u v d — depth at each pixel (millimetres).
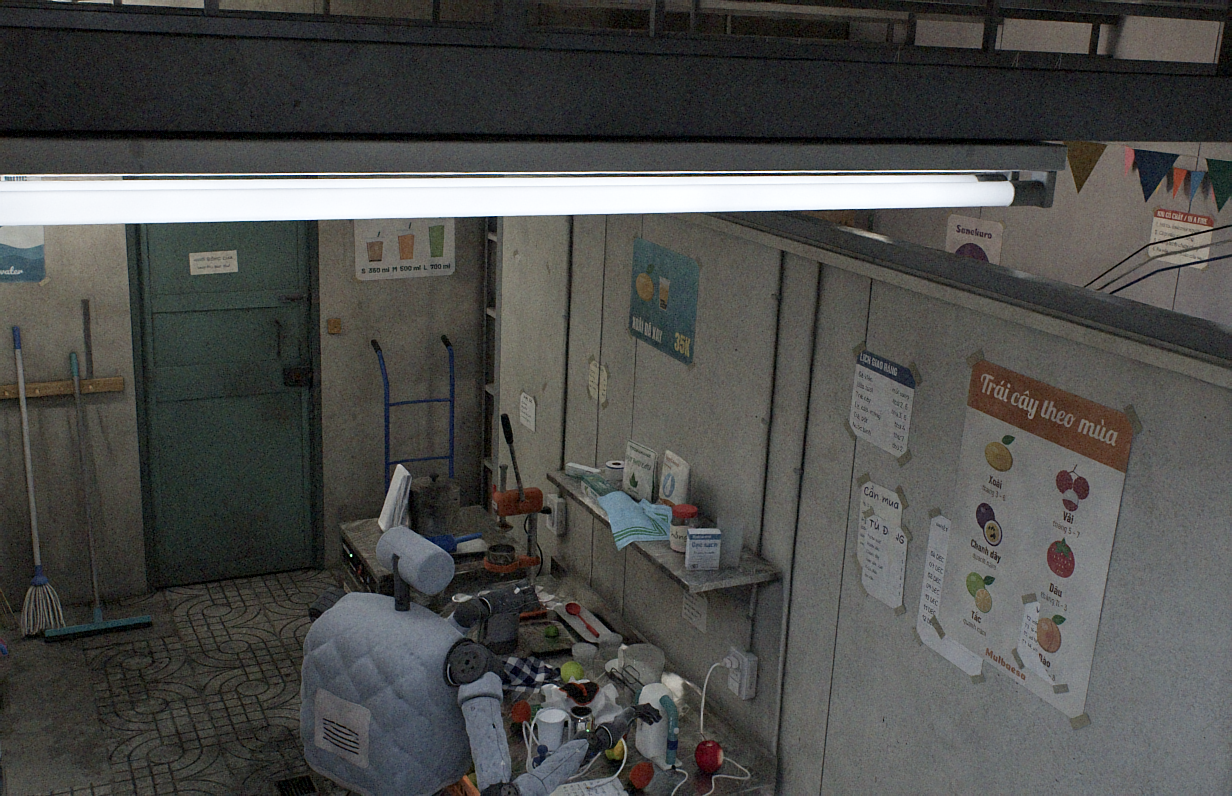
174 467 6238
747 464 3454
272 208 1121
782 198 1350
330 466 6552
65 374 5869
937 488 2775
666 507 3603
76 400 5844
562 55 1226
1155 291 5512
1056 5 4414
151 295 5974
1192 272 5338
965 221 6513
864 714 3080
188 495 6305
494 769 3022
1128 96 1558
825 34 7162
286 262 6214
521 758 3473
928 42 6647
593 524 4364
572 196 1245
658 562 3359
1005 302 2529
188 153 1067
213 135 1104
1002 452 2584
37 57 1031
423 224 6425
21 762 4877
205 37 1083
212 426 6267
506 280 4877
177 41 1073
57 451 5944
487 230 6525
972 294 2598
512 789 3010
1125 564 2333
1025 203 1504
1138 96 1565
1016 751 2626
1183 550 2217
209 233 6019
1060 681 2496
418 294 6515
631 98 1269
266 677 5585
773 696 3437
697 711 3736
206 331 6133
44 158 1021
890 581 2943
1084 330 2345
